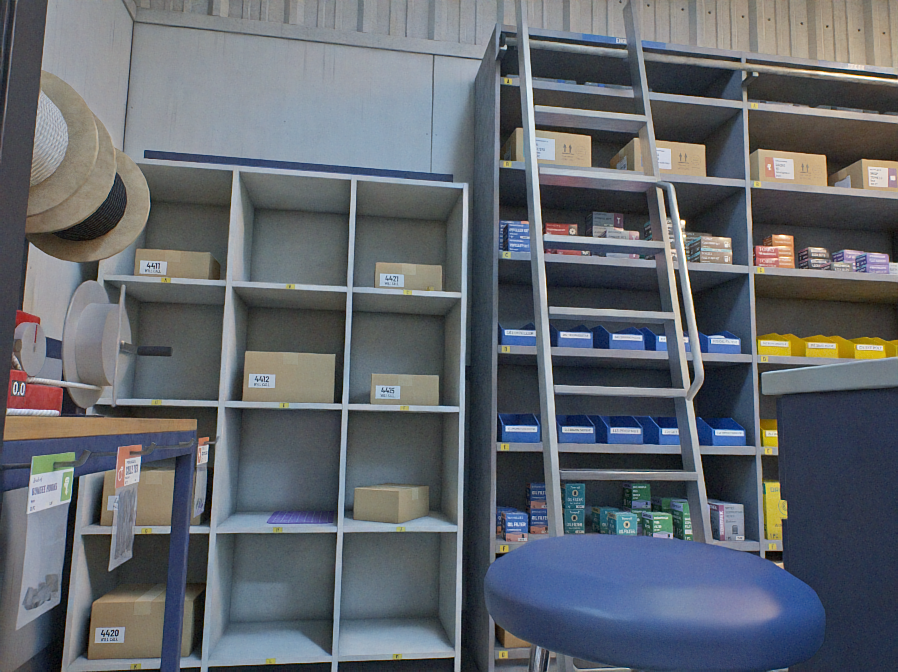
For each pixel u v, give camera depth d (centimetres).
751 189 255.2
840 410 87.0
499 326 237.3
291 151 267.8
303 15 276.6
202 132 263.0
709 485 269.6
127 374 238.8
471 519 253.6
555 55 260.0
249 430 251.0
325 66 274.4
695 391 187.6
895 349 257.4
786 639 54.7
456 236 246.0
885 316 300.8
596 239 203.1
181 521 171.0
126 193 171.3
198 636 216.7
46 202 133.8
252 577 244.8
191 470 173.8
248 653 209.9
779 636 54.5
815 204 270.9
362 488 229.3
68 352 141.5
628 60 245.2
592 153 287.9
